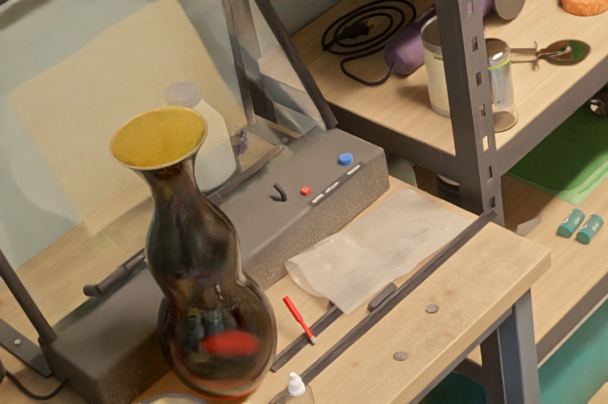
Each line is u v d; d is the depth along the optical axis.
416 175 2.326
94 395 1.525
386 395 1.492
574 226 2.123
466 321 1.558
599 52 1.823
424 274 1.626
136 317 1.563
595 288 2.043
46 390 1.595
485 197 1.712
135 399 1.557
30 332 1.681
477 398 2.253
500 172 1.722
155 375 1.565
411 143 1.758
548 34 1.879
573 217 2.130
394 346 1.548
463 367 1.992
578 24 1.885
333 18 2.015
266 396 1.524
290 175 1.719
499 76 1.670
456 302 1.585
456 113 1.644
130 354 1.522
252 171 1.689
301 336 1.574
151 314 1.562
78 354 1.532
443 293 1.601
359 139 1.752
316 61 1.932
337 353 1.551
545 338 1.982
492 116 1.656
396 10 1.998
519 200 2.225
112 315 1.573
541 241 2.138
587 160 2.270
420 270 1.624
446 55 1.593
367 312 1.600
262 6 1.722
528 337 1.709
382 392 1.496
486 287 1.595
